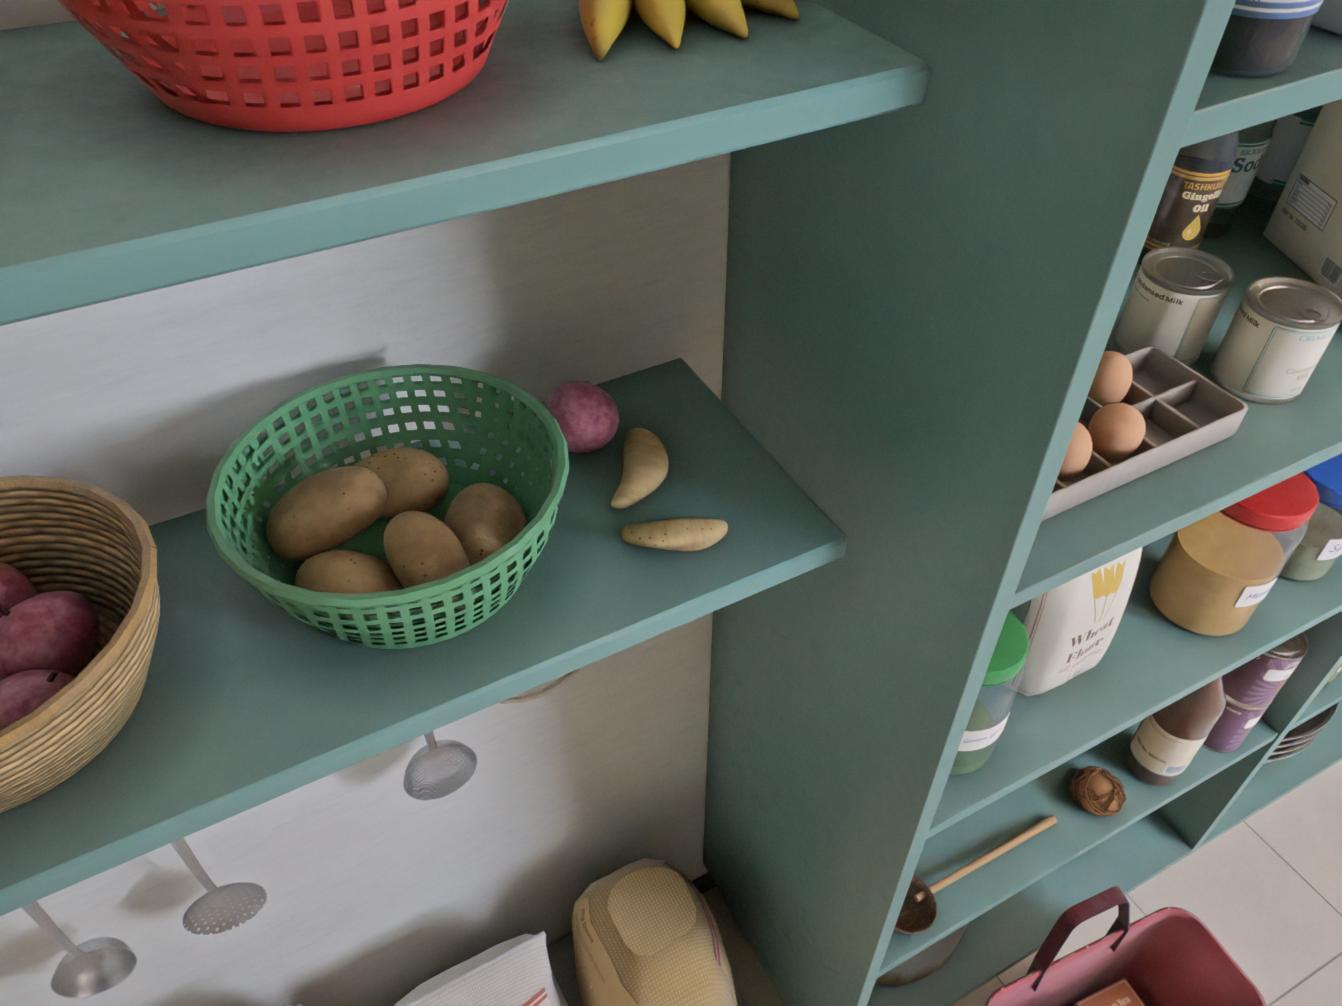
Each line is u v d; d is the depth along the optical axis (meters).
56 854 0.572
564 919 1.579
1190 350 0.902
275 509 0.689
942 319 0.647
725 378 0.970
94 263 0.375
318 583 0.660
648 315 0.887
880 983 1.528
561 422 0.780
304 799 1.079
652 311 0.886
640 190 0.802
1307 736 1.685
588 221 0.796
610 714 1.270
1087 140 0.501
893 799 0.951
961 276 0.617
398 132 0.448
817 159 0.712
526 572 0.673
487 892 1.403
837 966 1.256
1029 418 0.605
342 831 1.148
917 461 0.726
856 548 0.850
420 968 1.447
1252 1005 1.372
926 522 0.742
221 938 1.164
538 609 0.700
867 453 0.783
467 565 0.667
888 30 0.603
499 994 1.261
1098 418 0.793
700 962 1.295
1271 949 1.714
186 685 0.655
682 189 0.821
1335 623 1.310
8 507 0.669
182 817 0.589
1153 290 0.878
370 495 0.690
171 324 0.688
